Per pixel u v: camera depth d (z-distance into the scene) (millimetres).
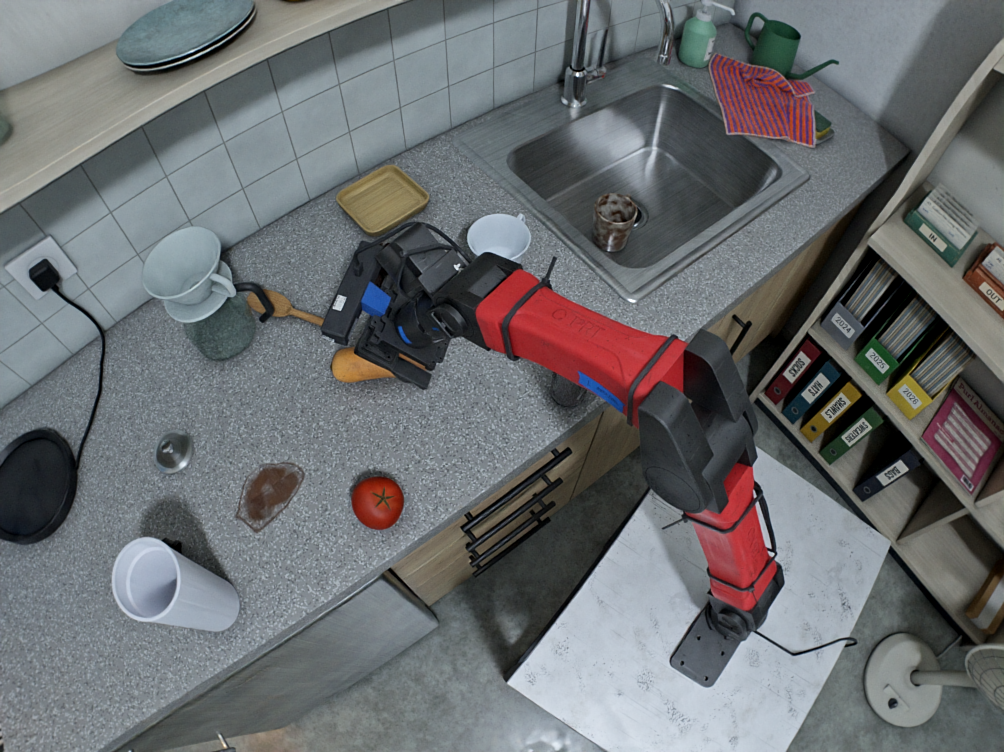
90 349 844
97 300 809
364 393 815
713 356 439
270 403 805
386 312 697
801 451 1725
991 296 952
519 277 542
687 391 481
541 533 1617
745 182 1165
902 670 1328
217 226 891
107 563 679
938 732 1291
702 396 471
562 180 1209
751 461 489
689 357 448
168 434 770
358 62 836
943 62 964
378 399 811
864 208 1371
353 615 812
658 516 790
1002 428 1241
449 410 804
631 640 709
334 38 774
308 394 813
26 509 691
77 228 698
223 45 531
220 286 725
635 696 673
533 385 824
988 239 1060
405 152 1049
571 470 1223
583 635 713
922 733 1291
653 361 445
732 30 1328
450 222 964
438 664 1439
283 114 821
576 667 693
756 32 1321
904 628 1441
